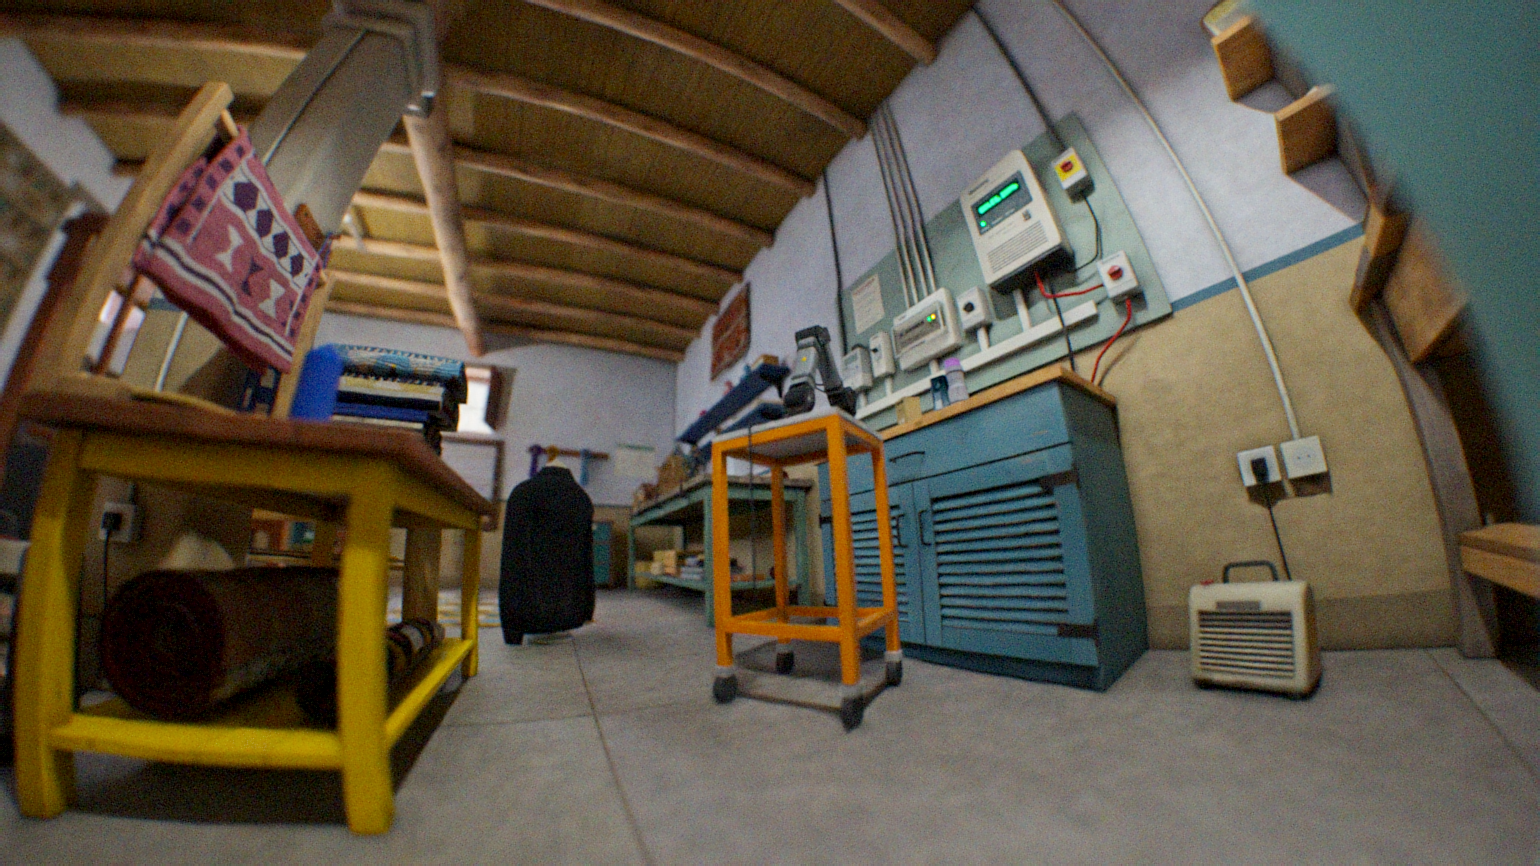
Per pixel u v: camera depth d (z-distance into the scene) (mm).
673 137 2160
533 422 4290
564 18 1454
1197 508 838
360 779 322
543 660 1228
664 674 1142
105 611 228
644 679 1087
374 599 389
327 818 309
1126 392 1024
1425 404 385
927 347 1638
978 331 1458
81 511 209
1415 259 299
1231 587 582
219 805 250
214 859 182
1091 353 1121
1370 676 385
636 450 4839
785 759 619
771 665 1232
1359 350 528
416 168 2087
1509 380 61
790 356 2767
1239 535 743
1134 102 924
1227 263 773
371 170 1996
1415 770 187
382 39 911
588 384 4713
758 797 504
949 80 1620
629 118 1998
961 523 1060
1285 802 253
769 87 1890
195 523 550
